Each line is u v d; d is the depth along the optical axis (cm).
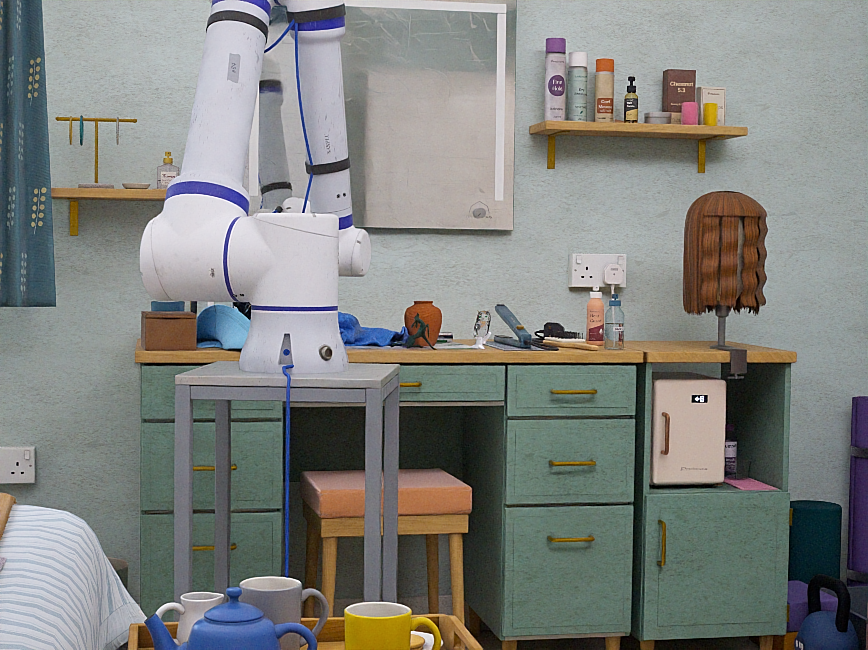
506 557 337.9
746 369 345.2
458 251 381.6
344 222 306.1
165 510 323.2
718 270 348.2
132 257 366.4
